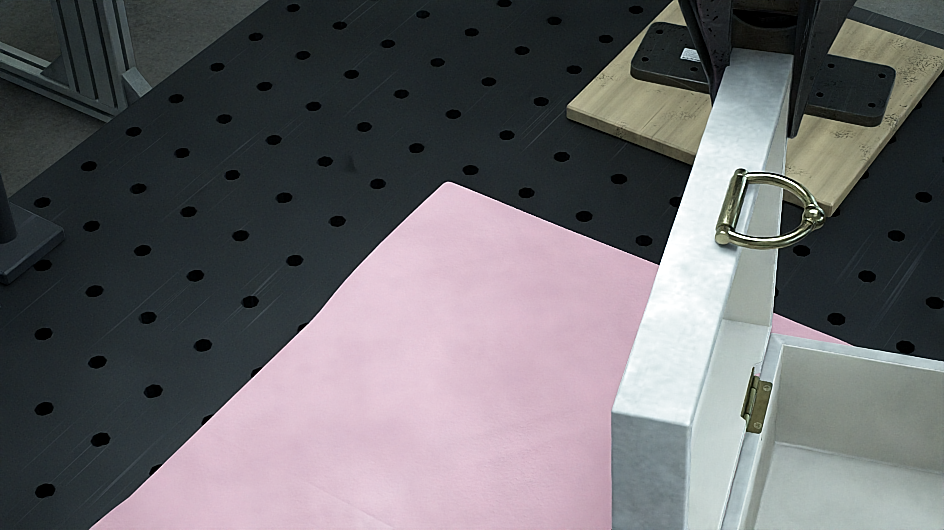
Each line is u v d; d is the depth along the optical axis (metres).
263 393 1.113
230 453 1.075
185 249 1.221
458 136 1.310
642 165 1.279
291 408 1.102
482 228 1.229
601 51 1.389
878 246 1.205
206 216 1.247
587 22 1.420
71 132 2.686
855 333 1.141
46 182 1.281
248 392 1.114
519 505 1.038
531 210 1.243
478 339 1.145
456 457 1.068
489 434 1.081
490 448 1.072
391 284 1.187
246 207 1.254
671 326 0.683
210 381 1.123
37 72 2.707
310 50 1.400
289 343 1.146
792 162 1.255
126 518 1.038
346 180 1.274
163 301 1.181
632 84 1.332
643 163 1.280
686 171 1.272
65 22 2.568
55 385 1.124
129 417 1.101
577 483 1.050
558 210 1.243
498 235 1.223
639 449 0.660
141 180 1.280
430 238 1.222
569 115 1.318
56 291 1.191
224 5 2.942
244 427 1.091
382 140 1.309
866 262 1.193
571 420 1.088
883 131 1.280
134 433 1.090
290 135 1.316
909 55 1.351
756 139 0.769
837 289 1.173
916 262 1.192
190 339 1.153
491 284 1.185
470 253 1.209
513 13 1.432
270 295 1.183
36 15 2.933
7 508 1.047
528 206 1.247
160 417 1.100
